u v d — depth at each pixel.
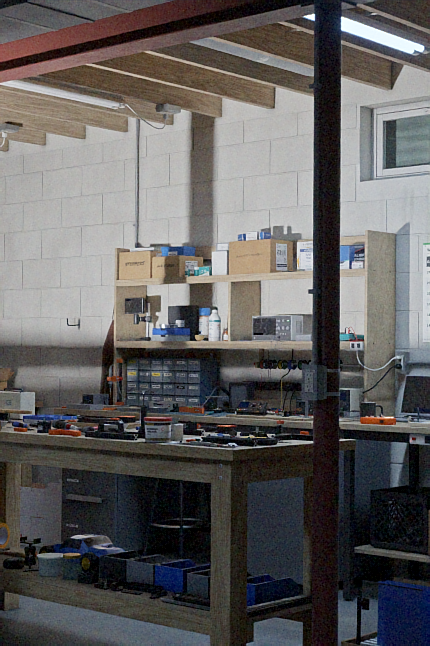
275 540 6.178
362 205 6.731
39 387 8.485
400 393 6.539
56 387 8.368
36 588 4.859
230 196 7.367
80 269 8.236
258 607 4.261
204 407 7.206
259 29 5.783
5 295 8.754
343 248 6.501
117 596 4.556
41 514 7.491
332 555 4.151
